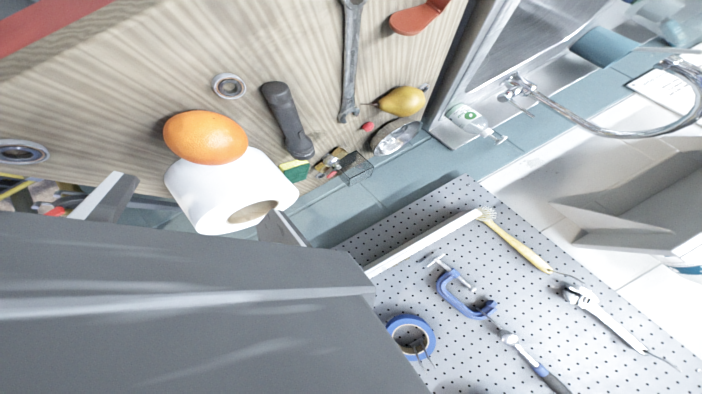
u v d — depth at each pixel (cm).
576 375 47.7
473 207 59.7
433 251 57.9
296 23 20.6
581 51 63.7
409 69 36.6
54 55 14.8
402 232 60.2
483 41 36.9
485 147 66.3
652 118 62.8
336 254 8.9
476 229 58.1
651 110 63.5
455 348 51.6
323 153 48.8
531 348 49.9
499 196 62.0
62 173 22.2
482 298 53.7
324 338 5.1
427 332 50.1
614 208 57.8
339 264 8.3
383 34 27.1
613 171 60.2
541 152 64.0
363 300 7.3
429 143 68.8
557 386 45.4
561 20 56.4
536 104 68.1
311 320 5.4
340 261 8.5
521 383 48.5
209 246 5.6
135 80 18.2
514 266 54.8
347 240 61.3
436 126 68.5
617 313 49.8
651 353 45.3
